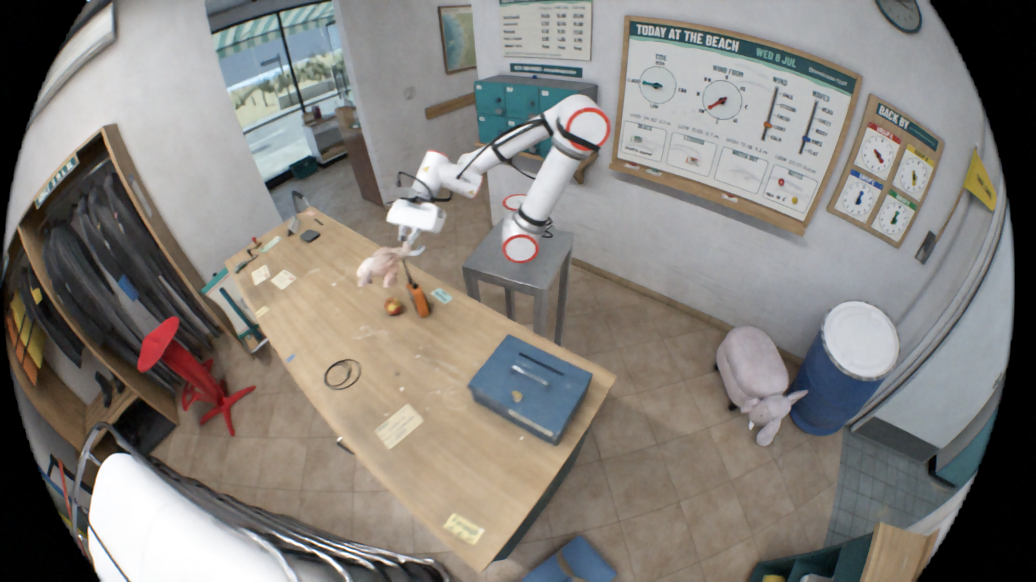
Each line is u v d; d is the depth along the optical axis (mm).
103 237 923
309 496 1384
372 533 1273
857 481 1084
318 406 850
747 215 1528
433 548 1236
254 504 1301
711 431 1551
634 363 1930
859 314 1071
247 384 1890
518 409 744
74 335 881
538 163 2240
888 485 957
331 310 1134
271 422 1693
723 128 1344
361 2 2070
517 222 992
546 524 1309
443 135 3536
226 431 1613
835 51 776
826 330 1145
